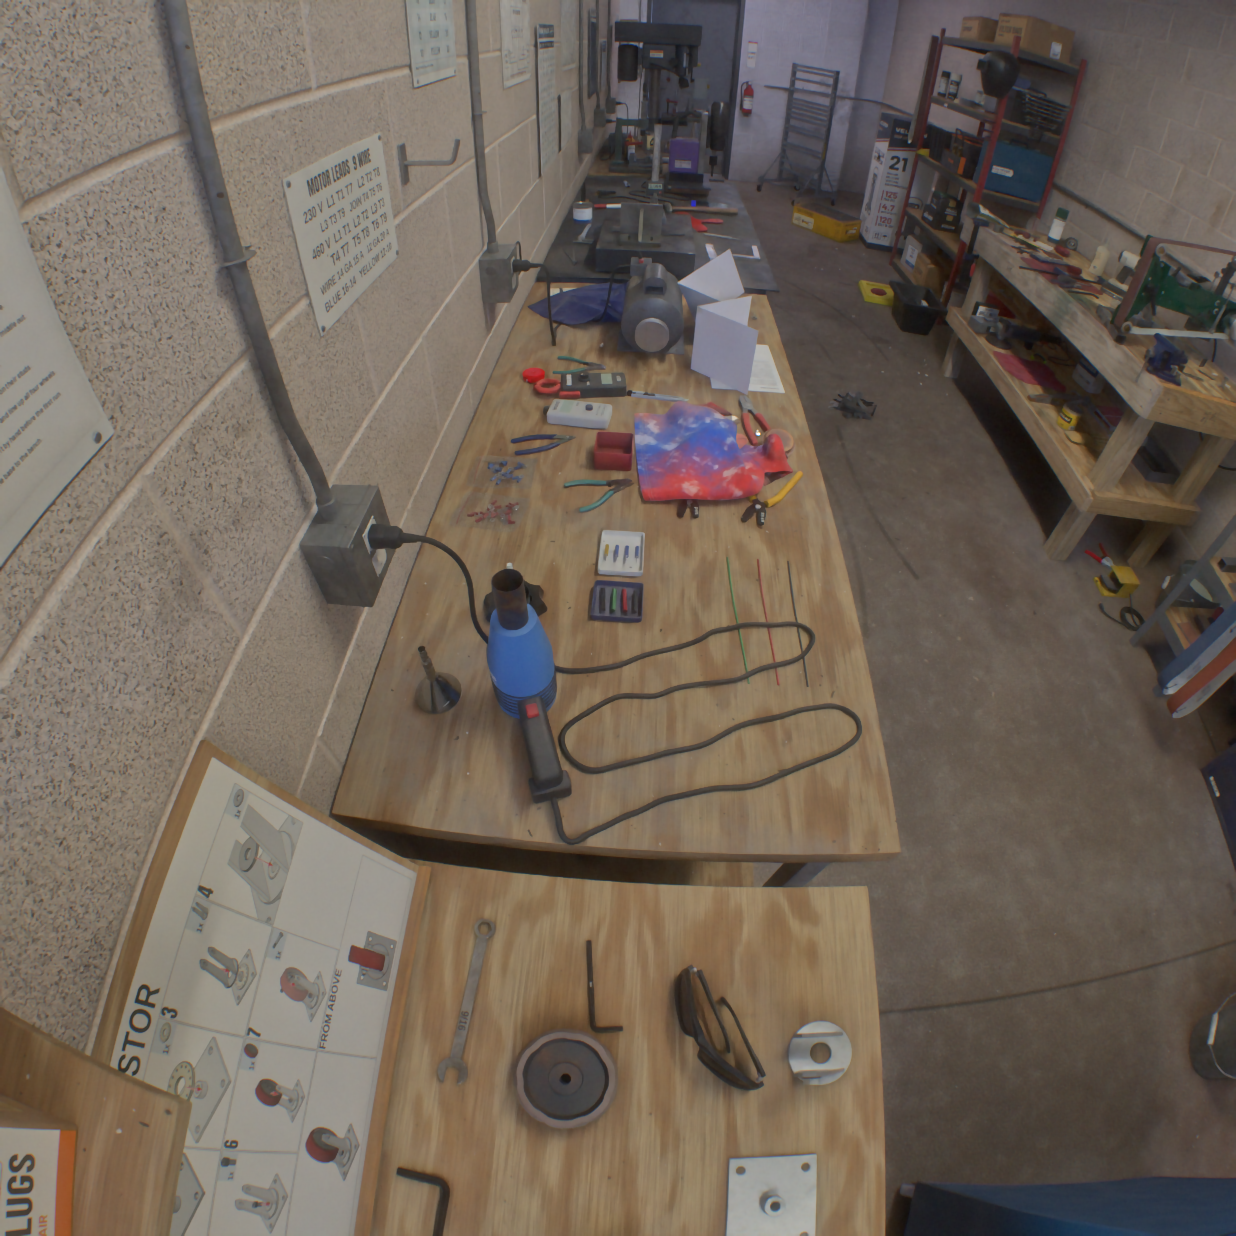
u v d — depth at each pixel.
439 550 0.997
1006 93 2.561
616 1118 0.481
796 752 0.767
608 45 3.220
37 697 0.290
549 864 1.295
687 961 0.594
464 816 0.702
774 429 1.189
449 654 0.861
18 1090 0.165
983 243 2.665
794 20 4.935
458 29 0.844
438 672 0.796
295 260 0.546
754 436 1.209
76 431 0.310
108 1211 0.139
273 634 0.584
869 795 0.723
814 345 3.428
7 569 0.267
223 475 0.484
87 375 0.315
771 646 0.878
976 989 1.238
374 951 0.544
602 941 0.608
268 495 0.560
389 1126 0.460
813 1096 0.490
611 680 0.839
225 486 0.488
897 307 3.682
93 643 0.341
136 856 0.370
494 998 0.562
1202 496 2.077
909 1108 1.057
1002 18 2.528
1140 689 1.836
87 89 0.245
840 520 2.395
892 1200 0.907
